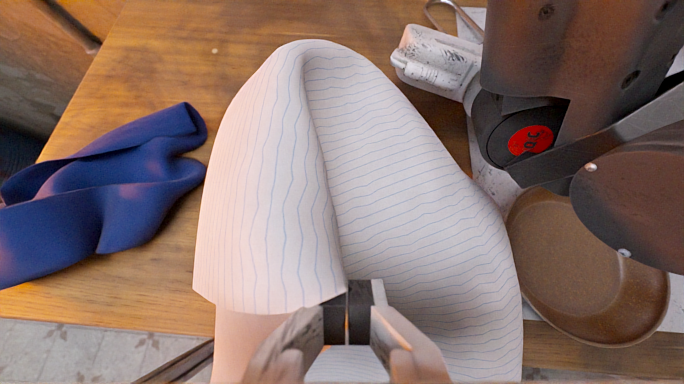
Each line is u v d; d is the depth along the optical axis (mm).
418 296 156
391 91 180
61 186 213
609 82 93
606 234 109
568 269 225
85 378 907
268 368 58
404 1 356
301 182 102
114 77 310
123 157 242
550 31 100
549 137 140
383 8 351
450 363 167
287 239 90
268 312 83
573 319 208
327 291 82
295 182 101
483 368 160
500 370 160
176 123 251
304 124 111
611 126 101
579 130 110
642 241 98
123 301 222
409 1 356
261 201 95
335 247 100
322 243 95
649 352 208
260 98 116
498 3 109
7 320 972
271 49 325
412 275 151
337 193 147
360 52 323
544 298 217
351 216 141
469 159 270
